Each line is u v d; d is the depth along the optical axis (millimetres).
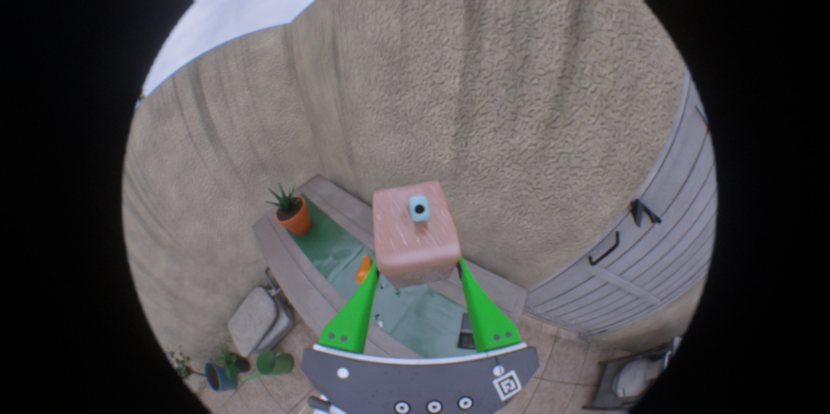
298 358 613
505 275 632
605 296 385
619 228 258
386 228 140
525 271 546
